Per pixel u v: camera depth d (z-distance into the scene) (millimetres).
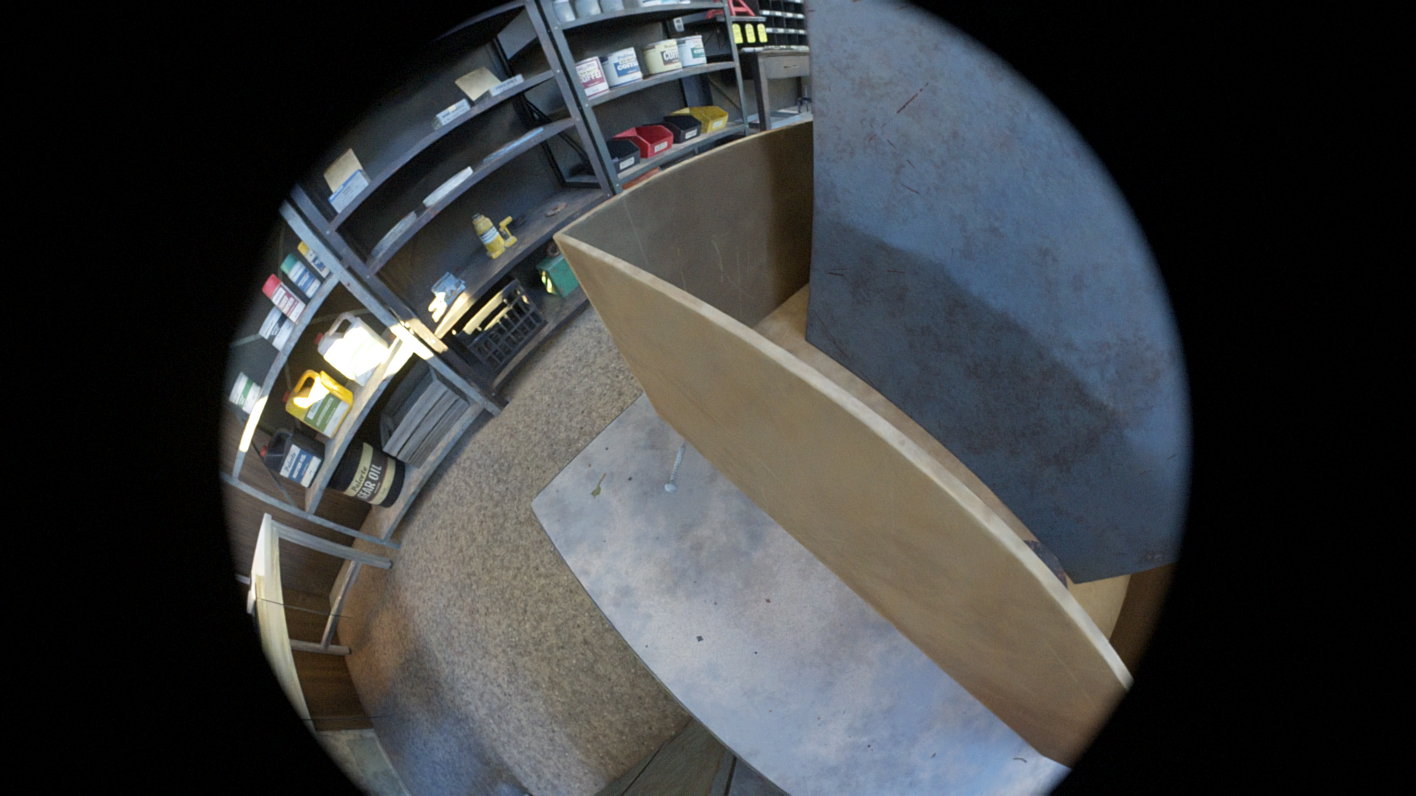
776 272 261
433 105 529
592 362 1339
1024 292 97
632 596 224
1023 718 88
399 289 952
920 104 69
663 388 187
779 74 1089
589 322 1454
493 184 1000
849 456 79
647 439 274
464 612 982
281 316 414
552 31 417
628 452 272
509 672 869
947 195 97
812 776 147
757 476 171
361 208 591
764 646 196
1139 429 66
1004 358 130
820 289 217
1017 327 112
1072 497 126
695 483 251
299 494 840
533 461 1192
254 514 571
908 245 135
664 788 292
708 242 189
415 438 1077
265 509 641
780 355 74
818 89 94
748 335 78
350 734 573
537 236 1013
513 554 1049
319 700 545
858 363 243
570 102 689
